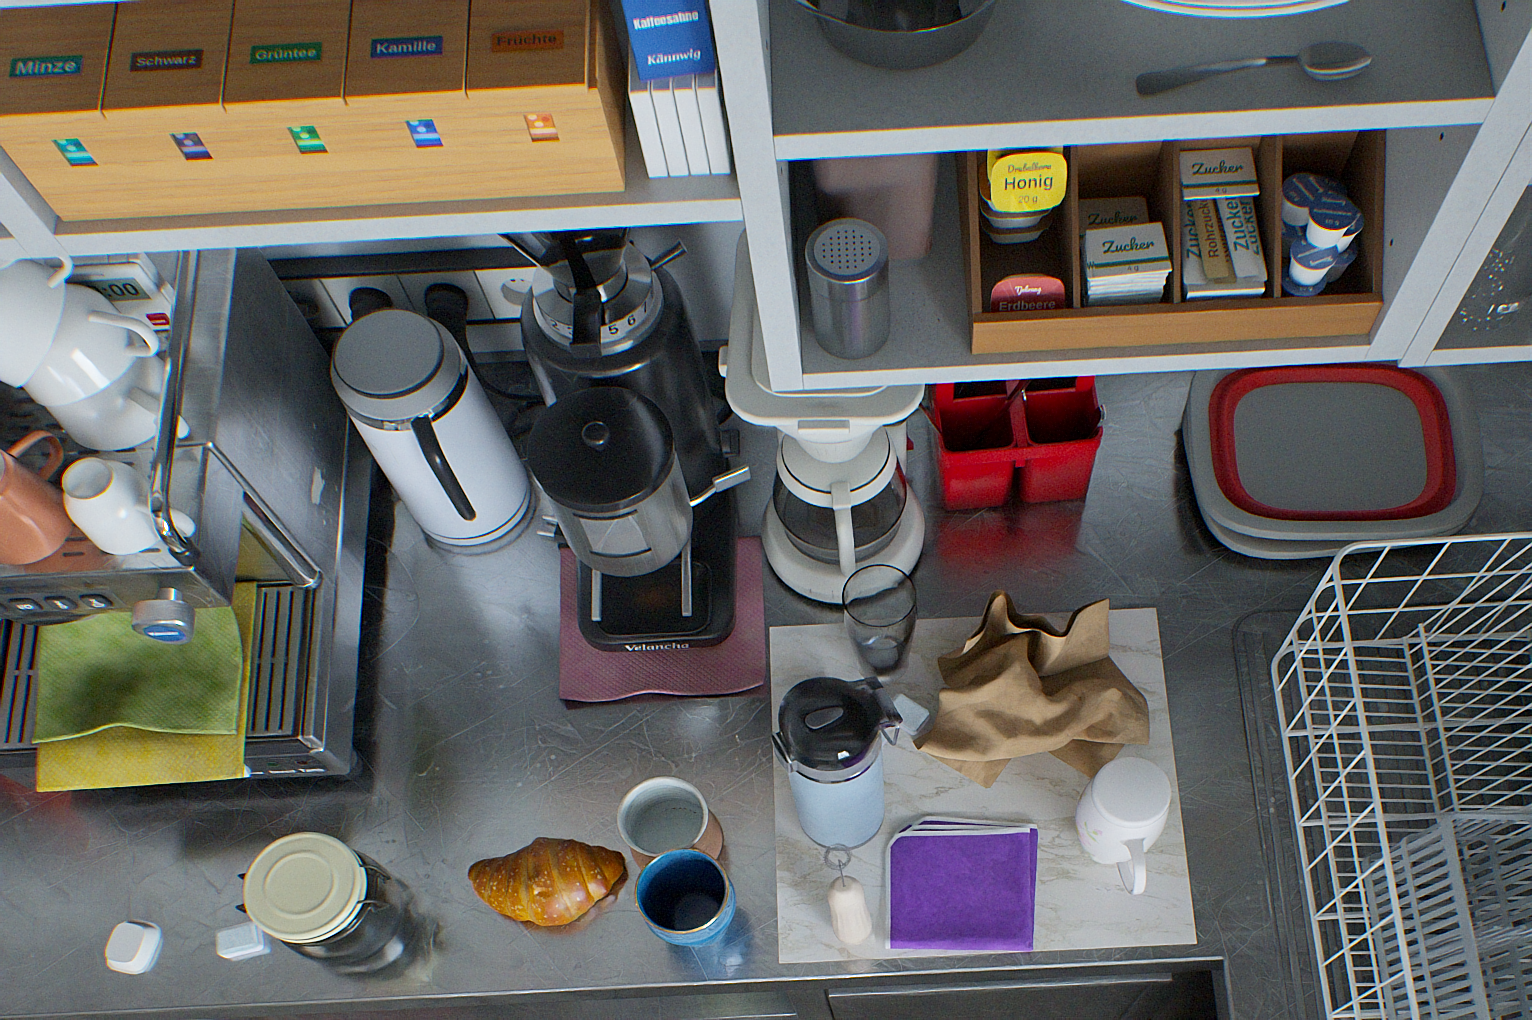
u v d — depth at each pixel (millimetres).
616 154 834
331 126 799
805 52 827
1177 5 811
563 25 786
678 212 864
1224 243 1000
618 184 852
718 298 1369
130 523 1008
